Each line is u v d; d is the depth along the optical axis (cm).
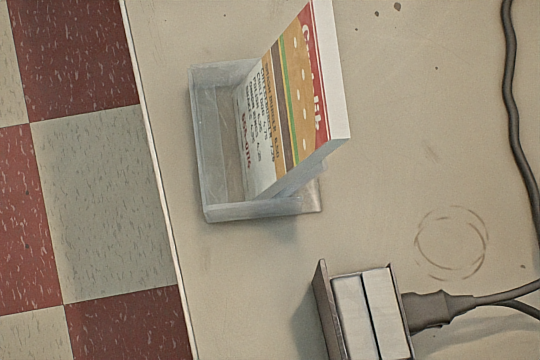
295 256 92.6
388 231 93.0
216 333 91.4
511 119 94.1
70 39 191.7
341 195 93.5
